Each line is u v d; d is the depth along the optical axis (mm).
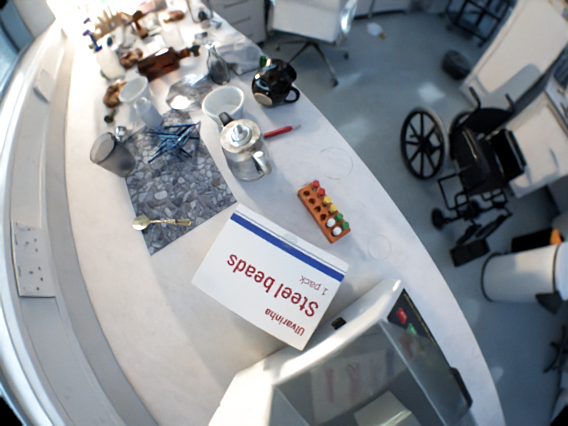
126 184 474
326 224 441
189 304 397
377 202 458
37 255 243
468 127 983
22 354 117
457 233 1325
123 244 431
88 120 551
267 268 324
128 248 429
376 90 1695
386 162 1485
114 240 434
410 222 1355
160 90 567
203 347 371
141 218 444
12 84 334
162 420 306
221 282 318
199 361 361
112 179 481
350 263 421
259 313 304
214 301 400
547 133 821
